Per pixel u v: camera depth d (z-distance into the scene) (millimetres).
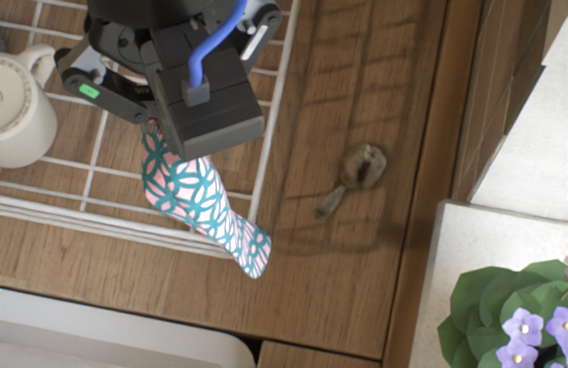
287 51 1240
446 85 1300
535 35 817
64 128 1354
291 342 1315
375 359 1317
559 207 1034
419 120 1355
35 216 1312
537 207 1047
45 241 1331
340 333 1312
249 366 1315
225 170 1345
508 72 927
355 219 1335
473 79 1263
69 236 1332
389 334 1284
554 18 722
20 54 1264
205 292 1320
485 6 1285
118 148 1350
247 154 1348
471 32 1311
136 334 1322
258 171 1217
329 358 1307
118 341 1321
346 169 1338
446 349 944
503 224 1066
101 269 1325
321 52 1370
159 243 1305
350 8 1380
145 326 1323
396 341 1250
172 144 829
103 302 1319
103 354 1452
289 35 1243
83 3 1382
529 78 794
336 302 1318
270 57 1369
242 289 1321
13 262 1327
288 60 1344
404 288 1260
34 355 1548
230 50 708
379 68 1366
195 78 668
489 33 1170
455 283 1057
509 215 1068
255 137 711
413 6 1380
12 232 1333
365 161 1344
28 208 1214
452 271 1059
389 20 1377
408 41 1372
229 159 1347
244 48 790
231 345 1319
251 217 1208
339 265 1325
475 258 1061
